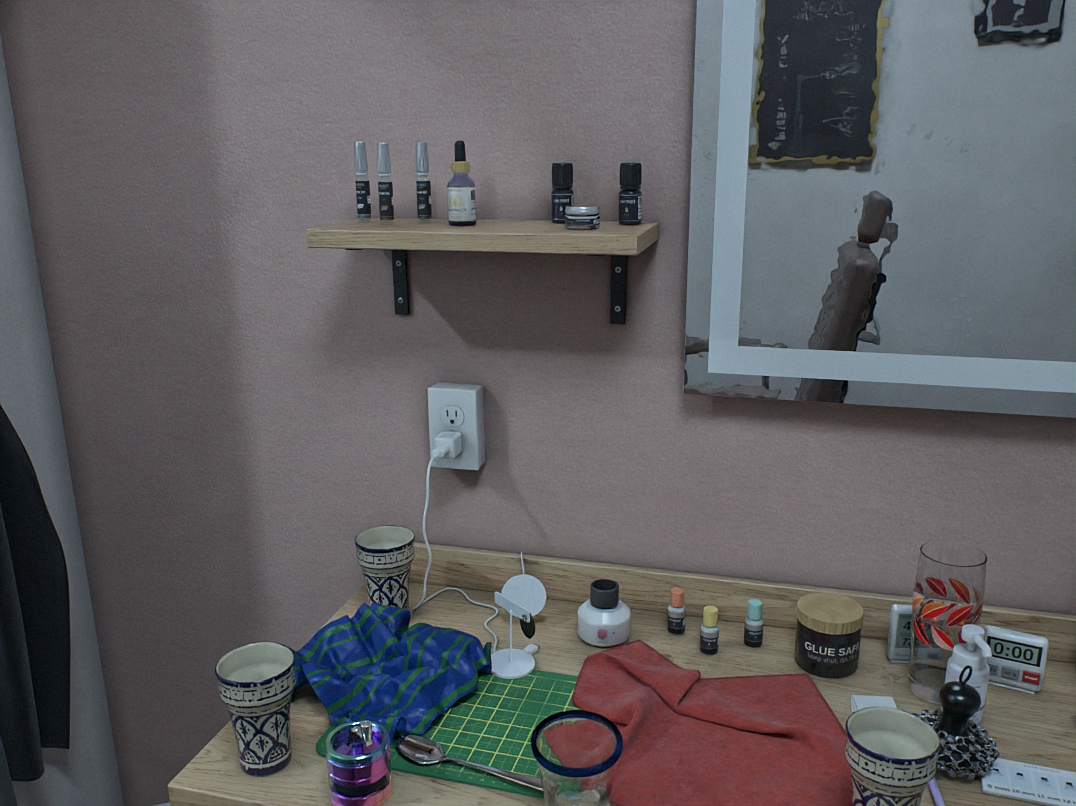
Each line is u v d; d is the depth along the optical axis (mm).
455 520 1376
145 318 1423
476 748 1023
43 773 1533
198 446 1463
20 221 1413
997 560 1182
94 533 1568
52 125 1374
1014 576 1182
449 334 1297
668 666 1176
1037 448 1133
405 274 1283
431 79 1206
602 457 1287
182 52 1288
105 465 1522
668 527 1289
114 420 1492
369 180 1267
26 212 1423
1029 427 1129
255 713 956
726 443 1235
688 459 1255
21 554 1382
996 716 1074
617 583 1236
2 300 1391
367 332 1330
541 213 1216
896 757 886
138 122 1335
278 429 1415
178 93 1306
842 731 1046
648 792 954
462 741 1035
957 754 964
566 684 1139
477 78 1190
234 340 1392
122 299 1425
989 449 1148
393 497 1394
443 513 1378
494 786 964
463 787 968
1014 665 1116
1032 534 1162
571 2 1135
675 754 1011
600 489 1301
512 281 1252
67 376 1493
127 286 1416
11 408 1420
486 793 959
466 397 1276
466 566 1374
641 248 1060
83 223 1406
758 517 1251
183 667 1597
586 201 1196
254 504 1465
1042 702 1099
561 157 1189
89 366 1476
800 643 1165
